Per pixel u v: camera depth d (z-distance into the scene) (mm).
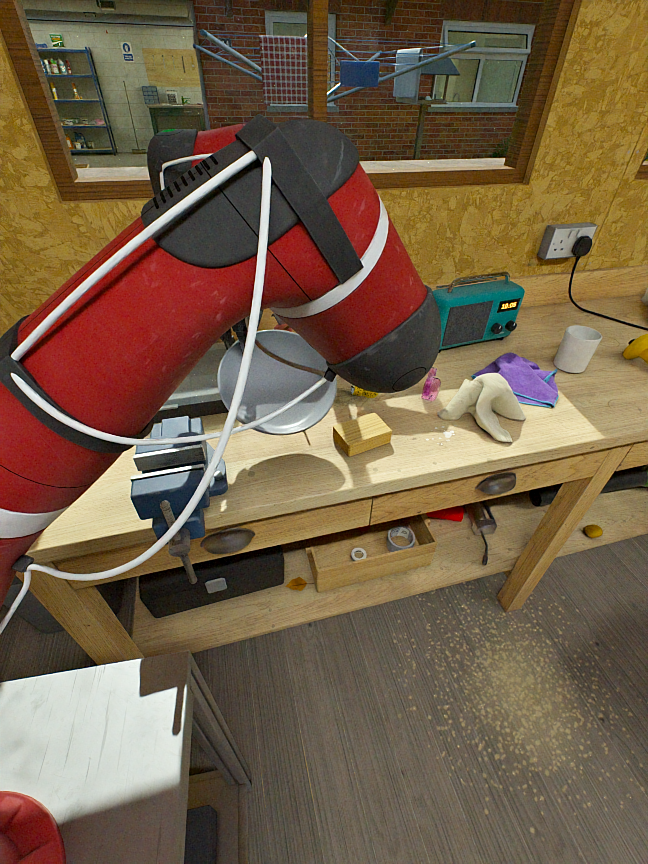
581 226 1189
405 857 1020
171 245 214
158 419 871
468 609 1498
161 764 486
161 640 1201
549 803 1100
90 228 914
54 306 238
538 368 1043
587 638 1427
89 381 234
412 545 1396
